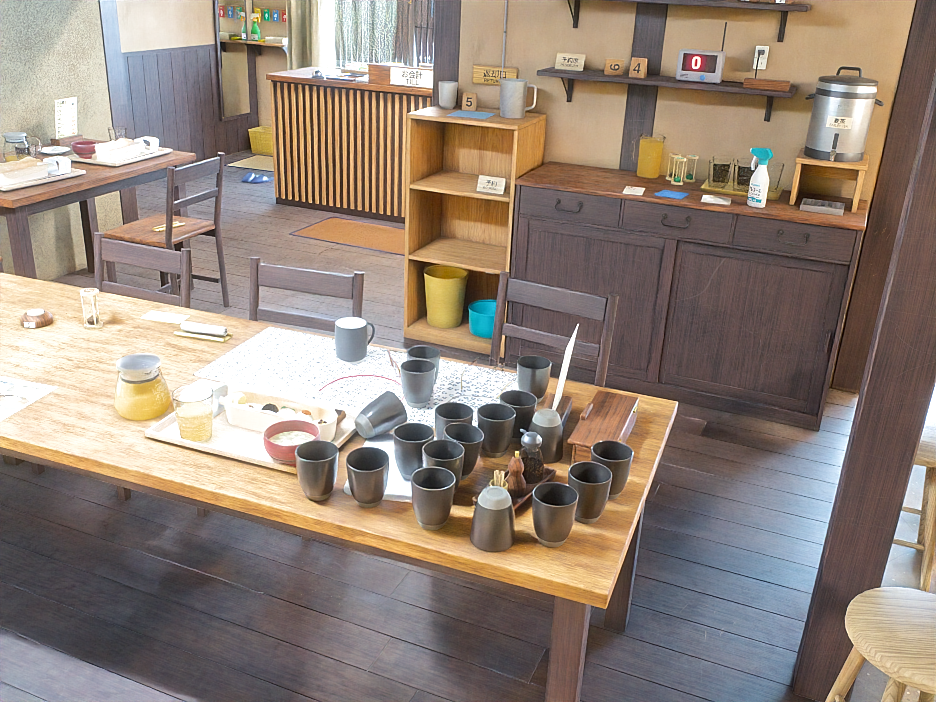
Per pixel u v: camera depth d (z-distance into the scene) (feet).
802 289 11.020
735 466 10.594
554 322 12.440
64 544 8.708
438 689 7.171
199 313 8.603
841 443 11.220
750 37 11.554
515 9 12.612
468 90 13.294
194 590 8.160
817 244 10.701
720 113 12.016
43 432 6.395
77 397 6.909
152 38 21.993
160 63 22.387
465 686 7.212
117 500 9.436
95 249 10.037
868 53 11.094
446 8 12.979
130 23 21.250
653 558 8.875
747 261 11.166
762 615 8.154
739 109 11.905
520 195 11.973
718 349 11.702
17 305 8.607
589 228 11.756
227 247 17.628
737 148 12.084
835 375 12.595
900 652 5.663
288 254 17.375
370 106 19.036
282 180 20.491
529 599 8.228
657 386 12.142
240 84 25.307
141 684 7.106
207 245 17.696
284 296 15.235
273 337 8.130
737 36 11.610
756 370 11.599
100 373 7.312
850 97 10.615
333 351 7.896
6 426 6.453
